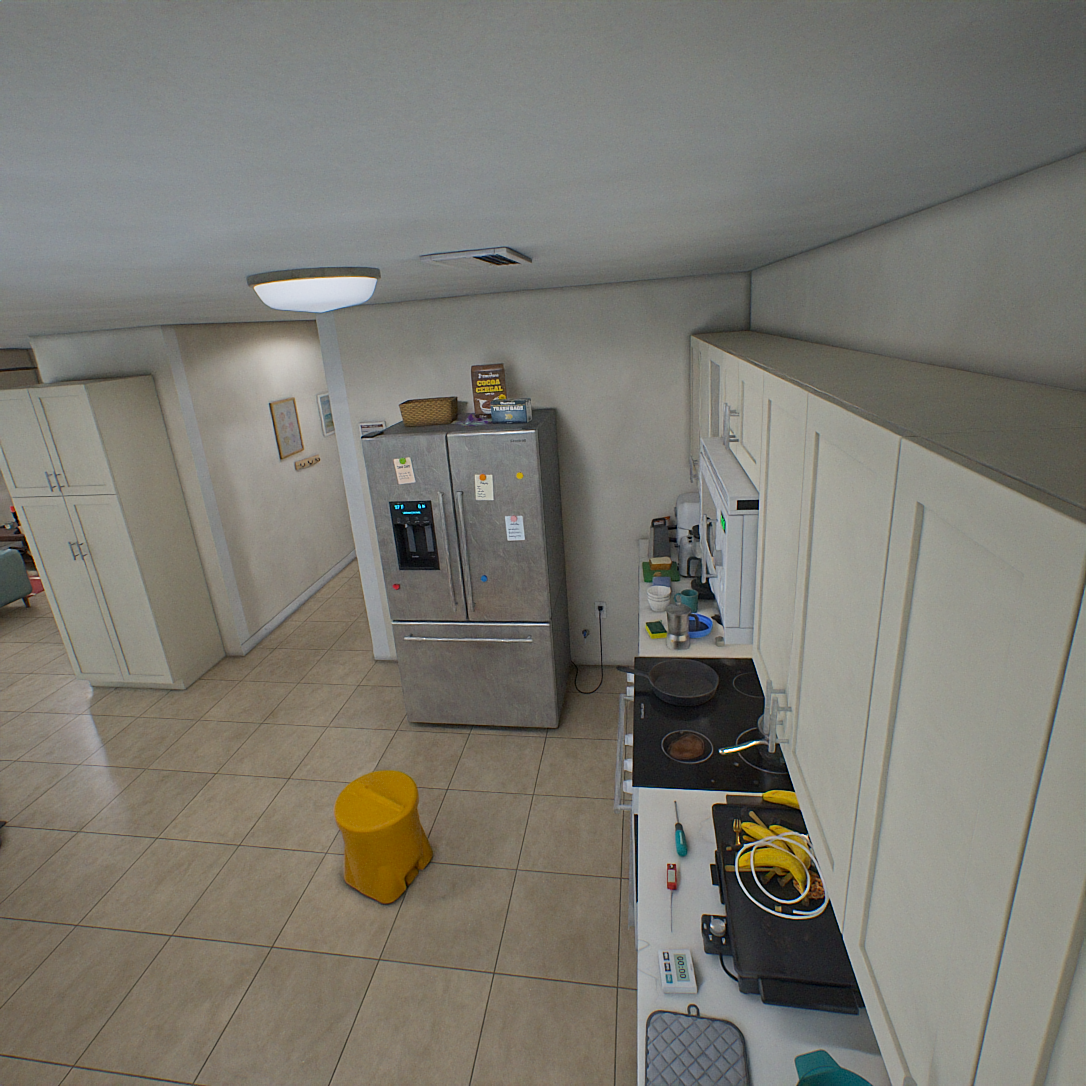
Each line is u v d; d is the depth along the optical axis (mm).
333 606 5473
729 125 571
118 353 4077
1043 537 438
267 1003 2222
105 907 2664
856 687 834
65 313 2288
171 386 4090
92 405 3634
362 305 3706
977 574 539
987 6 374
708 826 1695
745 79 457
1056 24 410
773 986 1225
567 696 3907
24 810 3280
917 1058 683
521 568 3219
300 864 2802
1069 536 411
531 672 3413
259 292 1549
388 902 2561
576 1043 2021
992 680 518
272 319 4810
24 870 2895
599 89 454
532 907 2507
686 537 3316
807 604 1111
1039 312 932
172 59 354
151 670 4216
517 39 362
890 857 743
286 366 5391
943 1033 605
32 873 2874
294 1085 1974
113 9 300
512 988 2204
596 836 2829
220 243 1002
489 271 2020
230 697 4182
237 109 436
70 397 3627
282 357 5332
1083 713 402
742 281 3322
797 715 1186
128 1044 2133
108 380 3813
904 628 686
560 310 3528
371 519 4160
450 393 3791
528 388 3702
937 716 617
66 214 714
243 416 4790
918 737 661
